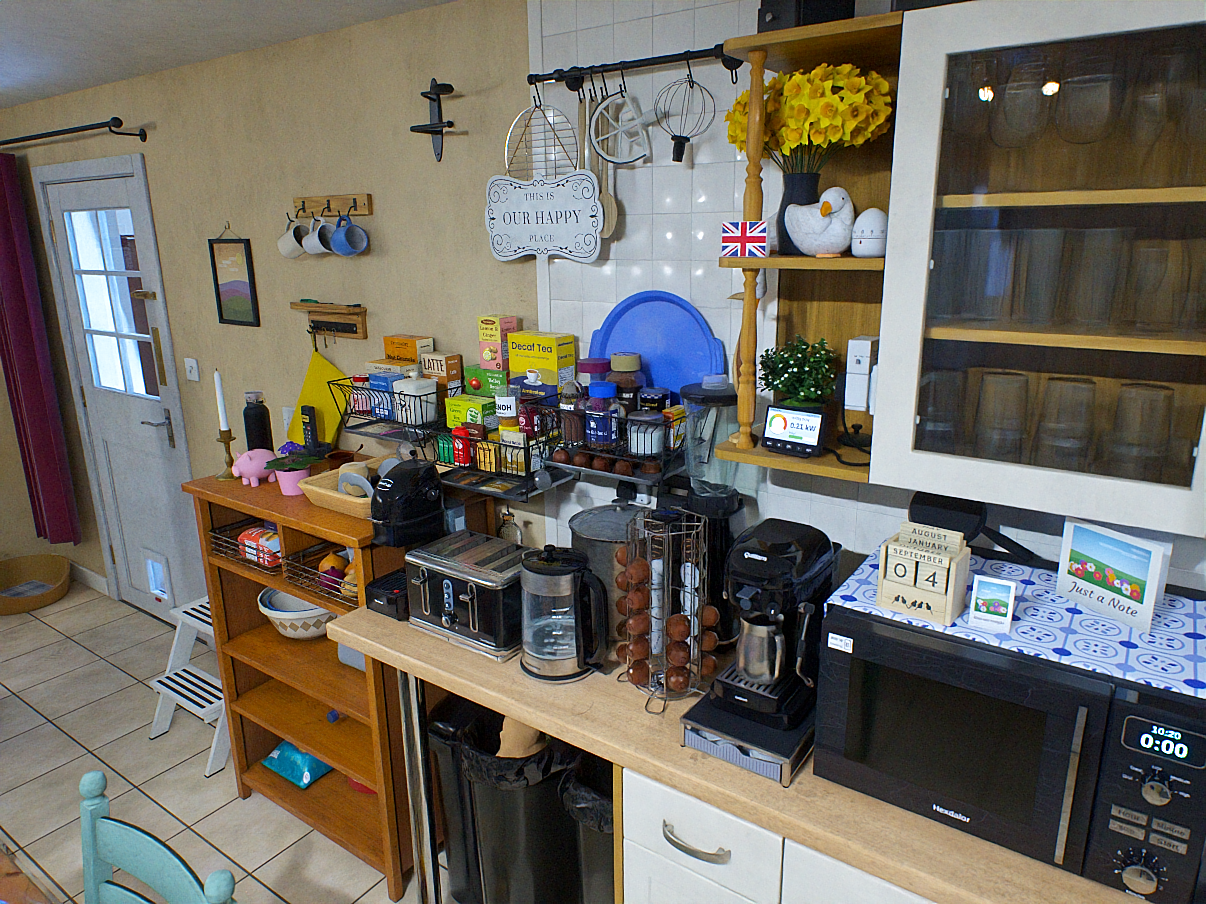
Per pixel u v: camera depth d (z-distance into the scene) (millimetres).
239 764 2571
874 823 1205
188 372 3143
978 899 1070
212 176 2787
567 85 1866
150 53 2552
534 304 2084
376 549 1974
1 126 3652
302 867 2326
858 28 1200
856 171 1534
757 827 1259
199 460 3274
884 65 1465
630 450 1712
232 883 1139
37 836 2460
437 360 2223
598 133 1789
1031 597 1282
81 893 2245
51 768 2774
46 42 2390
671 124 1744
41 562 4247
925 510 1483
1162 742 988
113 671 3388
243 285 2811
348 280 2491
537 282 2049
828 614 1240
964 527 1438
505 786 1759
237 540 2444
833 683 1233
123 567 3949
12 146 3632
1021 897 1069
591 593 1727
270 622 2602
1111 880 1059
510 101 1987
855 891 1178
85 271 3511
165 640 3642
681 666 1459
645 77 1756
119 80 2987
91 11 2067
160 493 3573
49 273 3698
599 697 1539
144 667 3416
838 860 1191
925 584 1200
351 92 2302
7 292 3599
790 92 1321
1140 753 1006
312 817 2383
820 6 1309
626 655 1560
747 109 1438
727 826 1290
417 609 1773
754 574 1289
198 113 2754
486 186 2091
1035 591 1302
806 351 1670
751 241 1378
